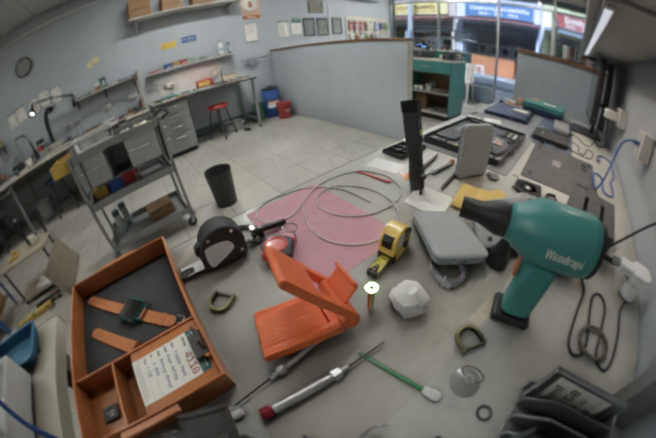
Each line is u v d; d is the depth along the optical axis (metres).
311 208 0.493
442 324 0.276
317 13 4.114
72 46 1.900
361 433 0.189
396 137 2.895
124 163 3.158
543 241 0.178
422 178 0.469
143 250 0.381
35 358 0.201
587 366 0.178
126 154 3.131
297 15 3.903
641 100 0.357
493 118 0.960
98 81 2.408
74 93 2.206
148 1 2.178
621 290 0.231
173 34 2.825
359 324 0.290
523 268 0.222
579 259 0.159
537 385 0.159
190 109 3.542
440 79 3.638
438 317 0.284
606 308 0.226
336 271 0.306
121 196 1.356
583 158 0.627
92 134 1.182
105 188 1.397
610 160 0.619
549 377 0.146
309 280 0.263
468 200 0.236
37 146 1.938
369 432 0.181
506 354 0.227
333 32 4.513
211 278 0.364
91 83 2.347
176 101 2.823
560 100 1.379
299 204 0.508
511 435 0.142
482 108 1.106
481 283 0.314
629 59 0.388
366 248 0.394
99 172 2.387
